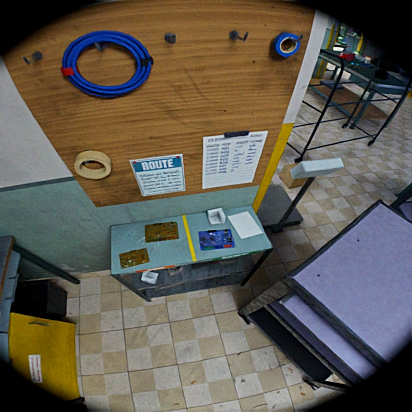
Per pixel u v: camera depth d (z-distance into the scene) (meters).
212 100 0.596
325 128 3.004
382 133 2.969
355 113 2.952
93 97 0.526
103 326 1.455
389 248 0.705
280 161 2.536
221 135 0.710
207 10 0.397
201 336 1.418
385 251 0.699
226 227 1.059
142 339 1.406
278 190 2.137
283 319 0.898
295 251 1.811
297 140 2.804
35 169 0.702
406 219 0.776
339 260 0.685
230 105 0.619
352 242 0.725
